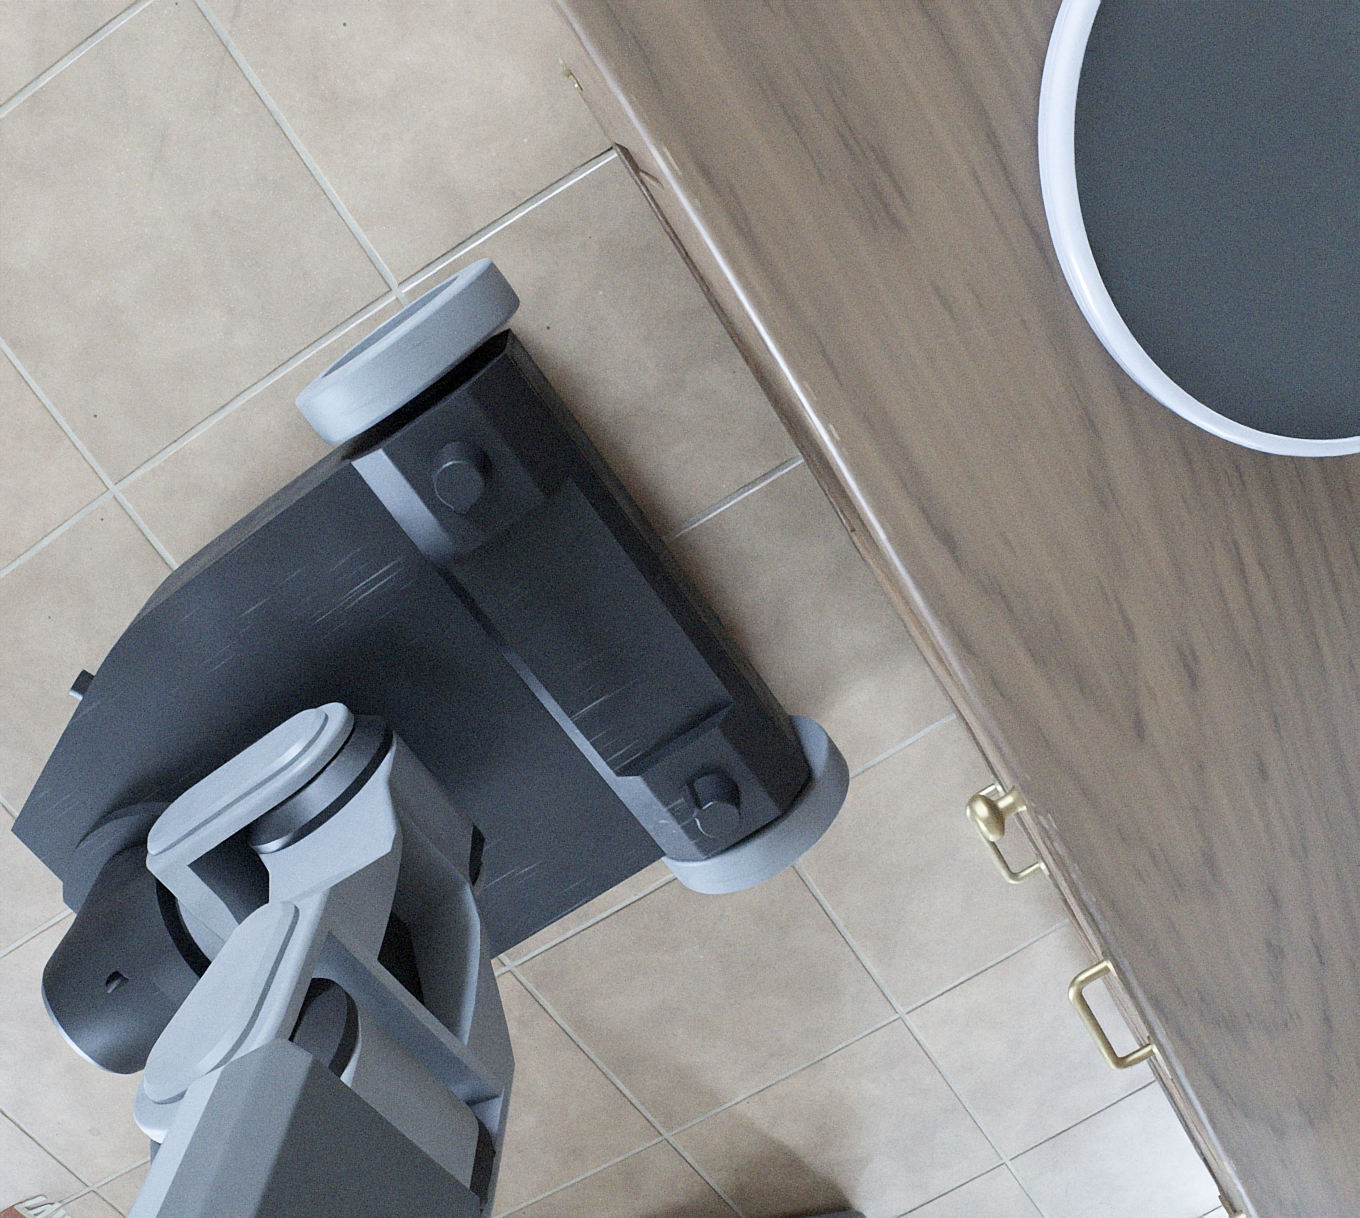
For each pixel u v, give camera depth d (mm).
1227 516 320
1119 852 358
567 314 1123
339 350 1110
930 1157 1589
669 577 1046
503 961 1388
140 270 1060
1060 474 310
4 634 1173
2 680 1191
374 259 1085
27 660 1187
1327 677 344
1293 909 376
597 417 1163
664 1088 1486
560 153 1067
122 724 1044
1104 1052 867
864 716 1315
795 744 1142
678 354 1148
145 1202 64
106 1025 942
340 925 694
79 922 978
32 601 1164
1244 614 332
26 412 1094
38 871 1279
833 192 278
